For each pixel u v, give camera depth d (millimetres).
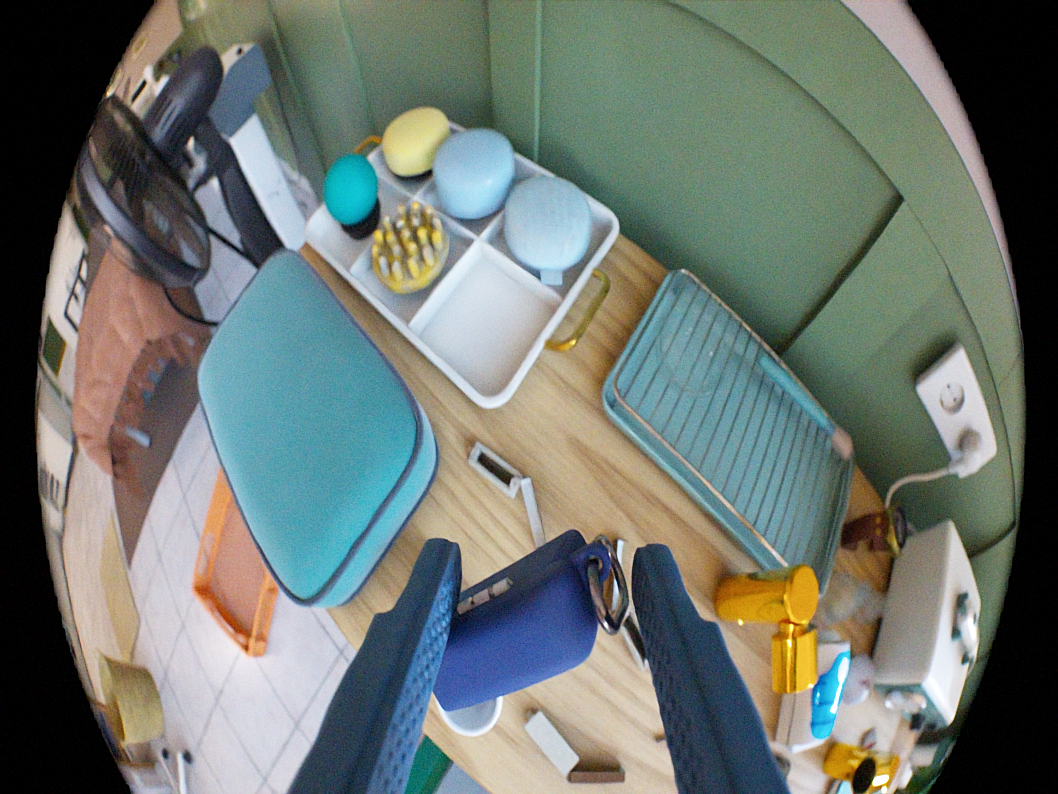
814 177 226
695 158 312
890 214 177
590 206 392
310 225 388
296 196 1565
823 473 322
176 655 851
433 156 397
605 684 272
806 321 327
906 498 305
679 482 310
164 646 849
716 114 263
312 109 770
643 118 322
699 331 370
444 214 415
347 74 554
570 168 441
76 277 665
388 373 280
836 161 198
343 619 282
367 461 250
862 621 269
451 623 101
